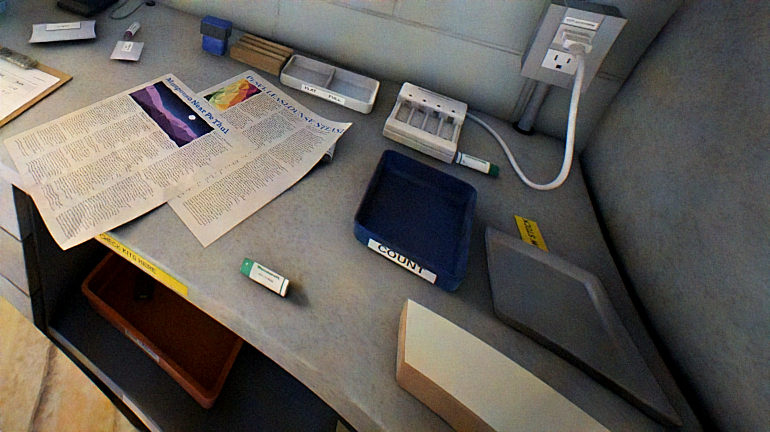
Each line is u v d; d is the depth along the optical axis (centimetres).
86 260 83.6
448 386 39.2
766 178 43.3
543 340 45.4
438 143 63.8
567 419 39.6
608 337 47.6
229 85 77.3
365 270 49.8
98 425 51.5
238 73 80.6
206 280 47.8
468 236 50.9
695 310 46.8
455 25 73.0
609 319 48.5
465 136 69.6
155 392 71.1
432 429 39.7
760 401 42.8
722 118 47.9
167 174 59.5
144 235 51.9
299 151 64.3
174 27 94.1
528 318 47.2
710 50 52.0
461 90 76.2
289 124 69.4
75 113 69.2
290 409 70.6
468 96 76.0
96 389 53.8
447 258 51.4
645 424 43.7
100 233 50.8
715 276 45.4
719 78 49.7
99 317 79.5
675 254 49.0
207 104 72.3
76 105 70.9
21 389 53.9
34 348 56.9
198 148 63.9
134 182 58.2
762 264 42.6
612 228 57.9
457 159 64.0
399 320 45.6
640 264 52.8
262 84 78.1
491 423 38.2
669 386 46.3
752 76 47.0
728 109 47.7
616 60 64.4
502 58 71.2
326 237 53.0
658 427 43.9
